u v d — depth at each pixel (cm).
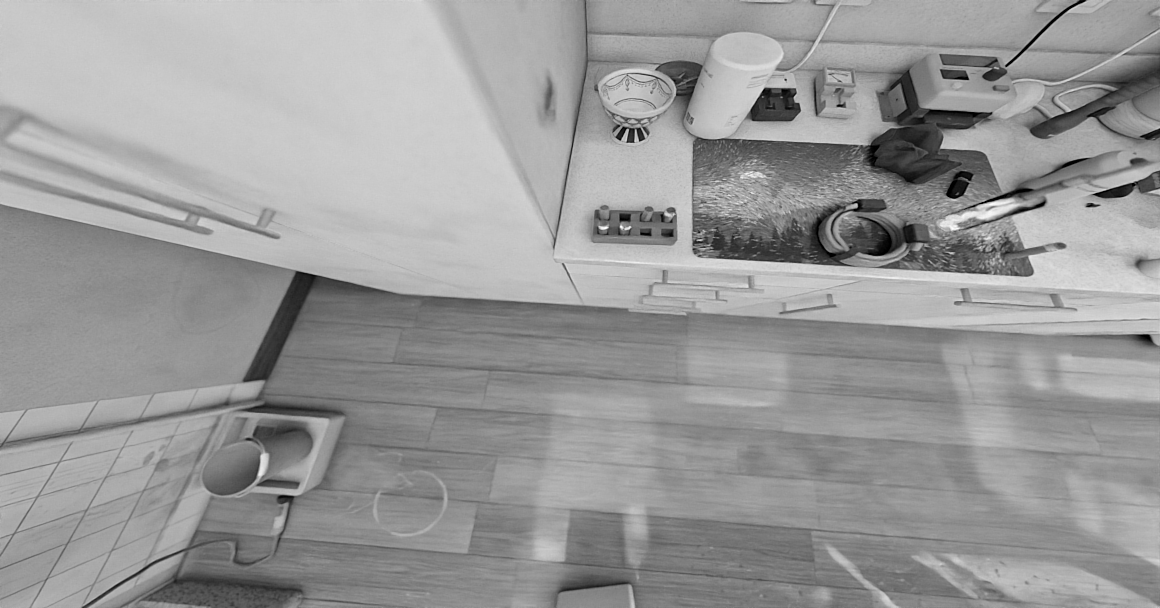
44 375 69.9
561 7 32.3
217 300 99.6
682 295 77.9
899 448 107.5
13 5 12.9
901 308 75.4
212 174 27.4
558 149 38.7
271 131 20.4
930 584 94.6
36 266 67.5
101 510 80.3
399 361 118.8
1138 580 94.7
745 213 43.9
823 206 44.3
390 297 127.9
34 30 14.0
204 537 99.6
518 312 125.3
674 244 42.5
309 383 116.1
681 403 113.0
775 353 119.1
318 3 12.0
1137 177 36.4
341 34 13.2
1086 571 95.5
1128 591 93.8
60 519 74.1
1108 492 102.7
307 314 125.5
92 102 18.7
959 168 46.5
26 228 65.8
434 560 97.3
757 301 79.6
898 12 45.1
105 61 15.5
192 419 96.5
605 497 102.9
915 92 47.2
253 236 47.9
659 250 42.2
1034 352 118.7
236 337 105.9
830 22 47.1
